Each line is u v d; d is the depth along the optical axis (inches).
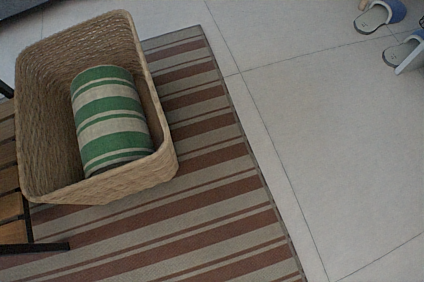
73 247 22.10
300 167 24.73
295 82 27.96
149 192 23.87
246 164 24.62
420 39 27.07
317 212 23.23
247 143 25.33
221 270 21.44
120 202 23.57
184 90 27.47
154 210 23.30
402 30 31.03
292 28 30.71
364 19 30.79
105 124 19.70
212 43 29.95
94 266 21.54
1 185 17.67
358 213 23.04
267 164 24.90
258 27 30.76
